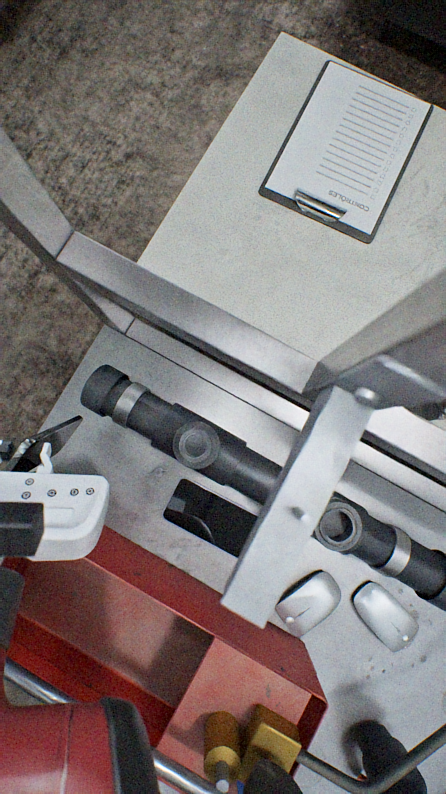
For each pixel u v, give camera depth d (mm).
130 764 219
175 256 605
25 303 1530
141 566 501
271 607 220
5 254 1555
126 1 1708
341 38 1685
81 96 1647
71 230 353
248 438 590
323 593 541
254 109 638
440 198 619
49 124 1630
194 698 419
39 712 232
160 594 455
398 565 463
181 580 526
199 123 1631
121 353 606
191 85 1654
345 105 635
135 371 603
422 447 331
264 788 333
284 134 633
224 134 632
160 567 530
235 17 1698
